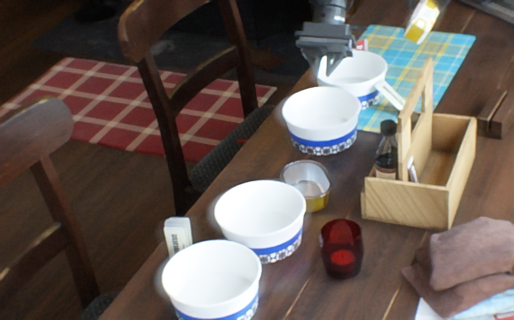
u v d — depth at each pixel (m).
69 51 3.983
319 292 1.428
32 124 1.719
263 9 4.122
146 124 3.389
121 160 3.211
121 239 2.832
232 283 1.452
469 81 1.925
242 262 1.449
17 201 3.063
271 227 1.563
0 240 2.891
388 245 1.505
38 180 1.777
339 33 1.623
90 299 1.910
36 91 3.697
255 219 1.586
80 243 1.841
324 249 1.514
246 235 1.459
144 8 2.081
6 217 2.992
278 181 1.691
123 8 4.292
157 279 1.493
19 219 2.976
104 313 1.438
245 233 1.556
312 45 1.627
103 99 3.584
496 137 1.730
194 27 3.924
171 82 3.644
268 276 1.471
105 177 3.131
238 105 3.437
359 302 1.399
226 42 3.880
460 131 1.664
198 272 1.470
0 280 1.688
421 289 1.402
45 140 1.746
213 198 1.667
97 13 4.217
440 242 1.428
